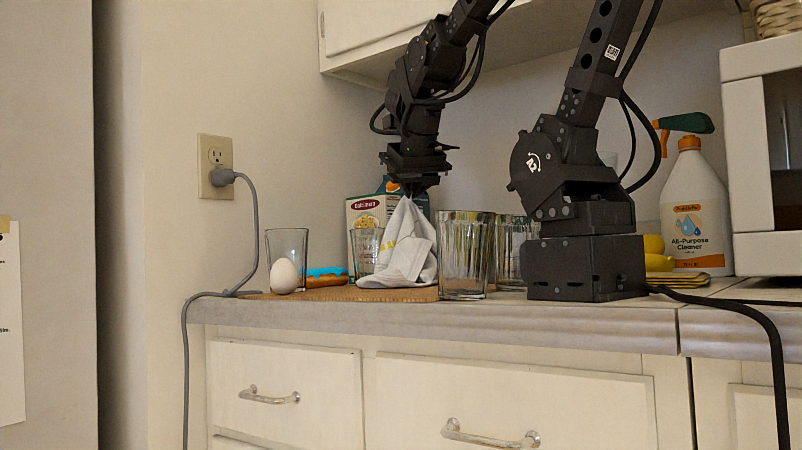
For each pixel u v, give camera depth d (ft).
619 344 1.634
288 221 3.663
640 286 1.974
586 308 1.695
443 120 4.545
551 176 1.985
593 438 1.751
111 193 3.135
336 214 4.015
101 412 3.166
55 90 2.770
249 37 3.520
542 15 3.314
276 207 3.594
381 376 2.284
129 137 3.018
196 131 3.182
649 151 3.570
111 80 3.157
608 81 1.958
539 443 1.853
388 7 3.539
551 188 1.985
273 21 3.682
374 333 2.211
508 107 4.187
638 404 1.671
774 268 2.022
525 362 1.940
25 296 2.608
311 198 3.837
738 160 2.096
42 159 2.704
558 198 1.967
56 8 2.800
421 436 2.156
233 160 3.363
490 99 4.282
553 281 1.937
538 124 2.092
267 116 3.588
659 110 3.537
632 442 1.680
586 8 3.245
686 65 3.446
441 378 2.104
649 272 2.559
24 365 2.586
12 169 2.603
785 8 2.197
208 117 3.249
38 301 2.648
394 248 3.092
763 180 2.047
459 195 4.439
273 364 2.701
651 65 3.571
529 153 2.085
